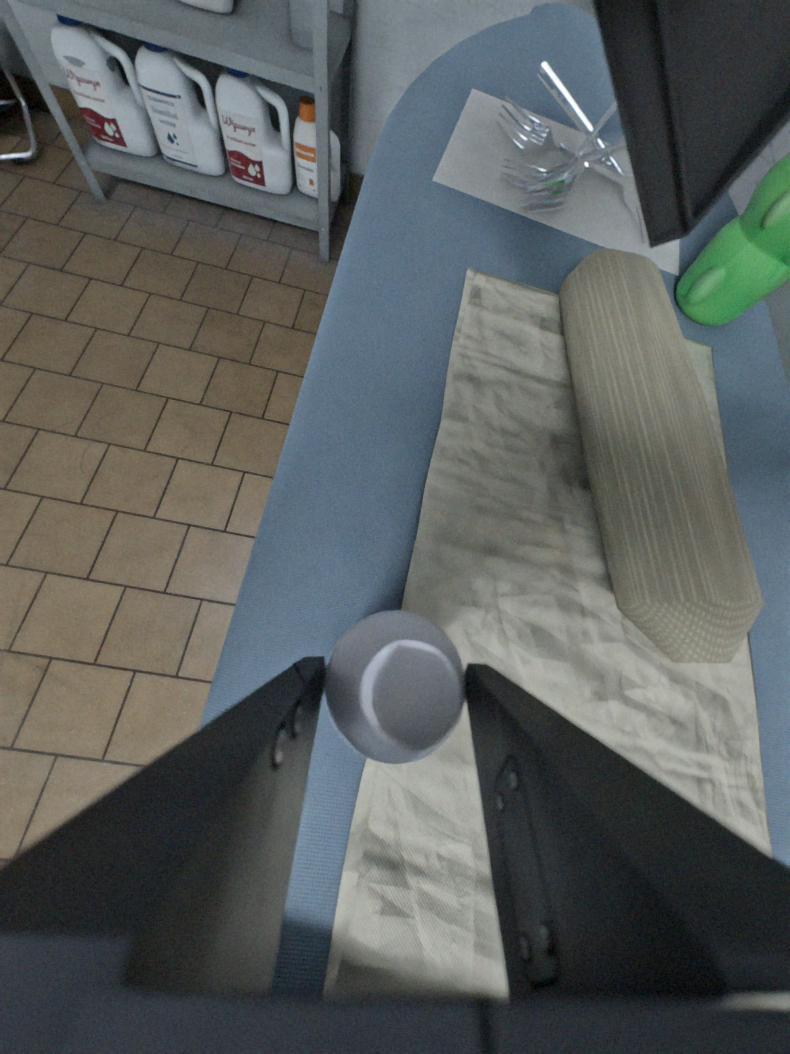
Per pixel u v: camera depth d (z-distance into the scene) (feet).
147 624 3.328
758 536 0.910
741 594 0.617
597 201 1.258
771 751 0.742
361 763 0.625
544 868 0.206
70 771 2.917
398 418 0.856
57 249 4.451
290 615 0.682
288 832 0.276
